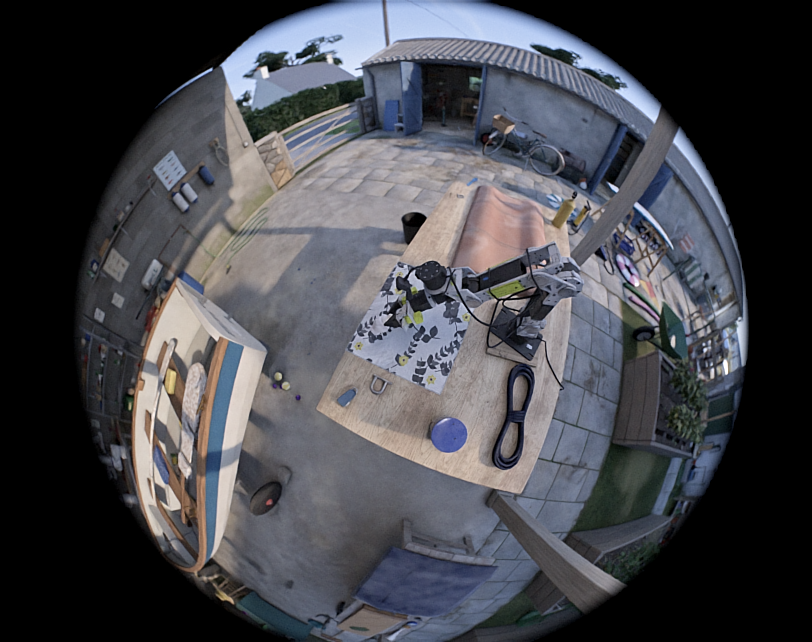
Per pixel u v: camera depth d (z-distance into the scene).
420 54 1.336
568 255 0.871
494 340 0.699
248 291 1.781
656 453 0.768
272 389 1.403
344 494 1.109
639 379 1.022
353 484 1.142
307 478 1.145
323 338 1.551
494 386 0.657
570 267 0.323
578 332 1.484
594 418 1.189
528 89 1.412
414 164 2.560
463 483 1.126
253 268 1.901
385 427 0.623
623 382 1.242
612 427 1.121
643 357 1.045
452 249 0.876
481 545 0.885
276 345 1.542
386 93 2.549
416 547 0.641
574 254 1.319
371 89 2.457
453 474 0.554
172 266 1.368
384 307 0.779
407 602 0.405
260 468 1.143
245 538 0.771
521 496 1.037
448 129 3.533
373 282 1.719
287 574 0.641
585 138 1.702
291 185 2.611
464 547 0.792
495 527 0.948
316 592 0.566
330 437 1.274
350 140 3.369
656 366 0.836
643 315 1.508
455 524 0.994
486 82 1.668
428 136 3.220
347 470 1.183
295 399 1.376
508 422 0.583
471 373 0.678
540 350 0.694
